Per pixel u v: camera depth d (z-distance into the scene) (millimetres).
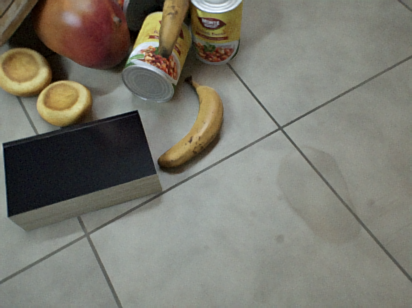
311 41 635
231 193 515
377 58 616
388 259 474
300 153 542
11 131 564
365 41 632
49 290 464
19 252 485
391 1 669
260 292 458
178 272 469
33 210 458
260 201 510
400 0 669
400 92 586
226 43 582
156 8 605
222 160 538
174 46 506
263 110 576
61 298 459
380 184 519
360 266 471
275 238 487
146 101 587
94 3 535
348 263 472
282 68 612
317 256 476
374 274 467
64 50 560
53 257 481
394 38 633
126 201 512
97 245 486
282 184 520
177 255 479
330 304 452
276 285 461
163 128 564
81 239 490
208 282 463
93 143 500
